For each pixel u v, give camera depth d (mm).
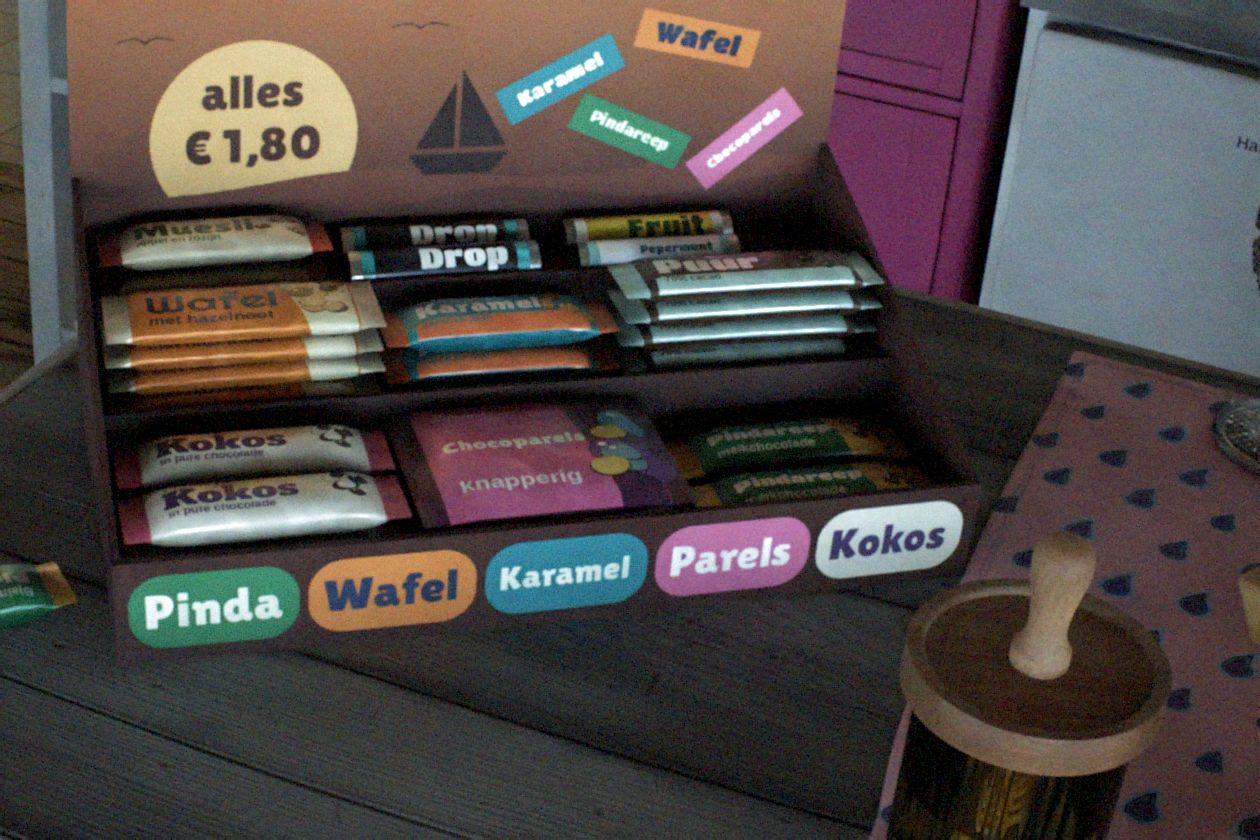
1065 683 687
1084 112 2121
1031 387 1113
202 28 928
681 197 1051
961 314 1183
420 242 993
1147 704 675
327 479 853
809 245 1067
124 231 948
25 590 838
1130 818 800
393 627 863
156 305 898
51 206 2722
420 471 884
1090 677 691
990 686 682
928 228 2357
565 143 1016
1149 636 710
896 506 912
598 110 1012
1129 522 997
